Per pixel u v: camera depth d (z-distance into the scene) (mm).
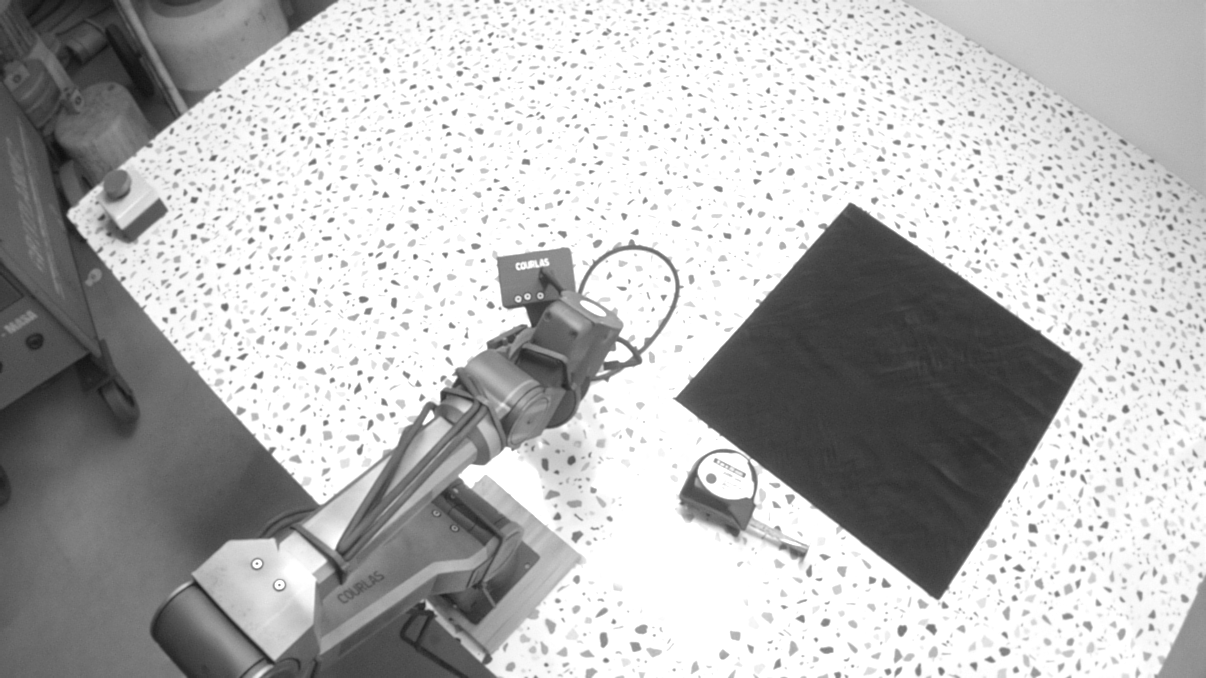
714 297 1022
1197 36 956
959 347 992
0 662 1564
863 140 1141
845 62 1213
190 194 1097
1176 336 1002
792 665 824
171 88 1900
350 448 929
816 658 827
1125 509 894
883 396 962
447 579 684
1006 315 1013
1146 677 802
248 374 970
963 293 1027
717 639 837
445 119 1153
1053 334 1002
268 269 1039
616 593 859
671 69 1199
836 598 855
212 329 999
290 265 1042
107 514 1741
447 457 568
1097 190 1112
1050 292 1031
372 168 1113
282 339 993
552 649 831
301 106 1170
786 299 1020
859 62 1214
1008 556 873
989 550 877
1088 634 829
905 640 833
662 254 1043
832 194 1096
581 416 950
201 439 1833
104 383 1708
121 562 1691
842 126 1153
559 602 854
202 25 1824
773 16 1258
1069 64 1146
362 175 1108
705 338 996
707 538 886
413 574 652
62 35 2509
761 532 889
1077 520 890
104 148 2031
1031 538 882
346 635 583
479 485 897
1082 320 1012
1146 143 1137
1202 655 1592
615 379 971
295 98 1177
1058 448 931
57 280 1552
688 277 1035
